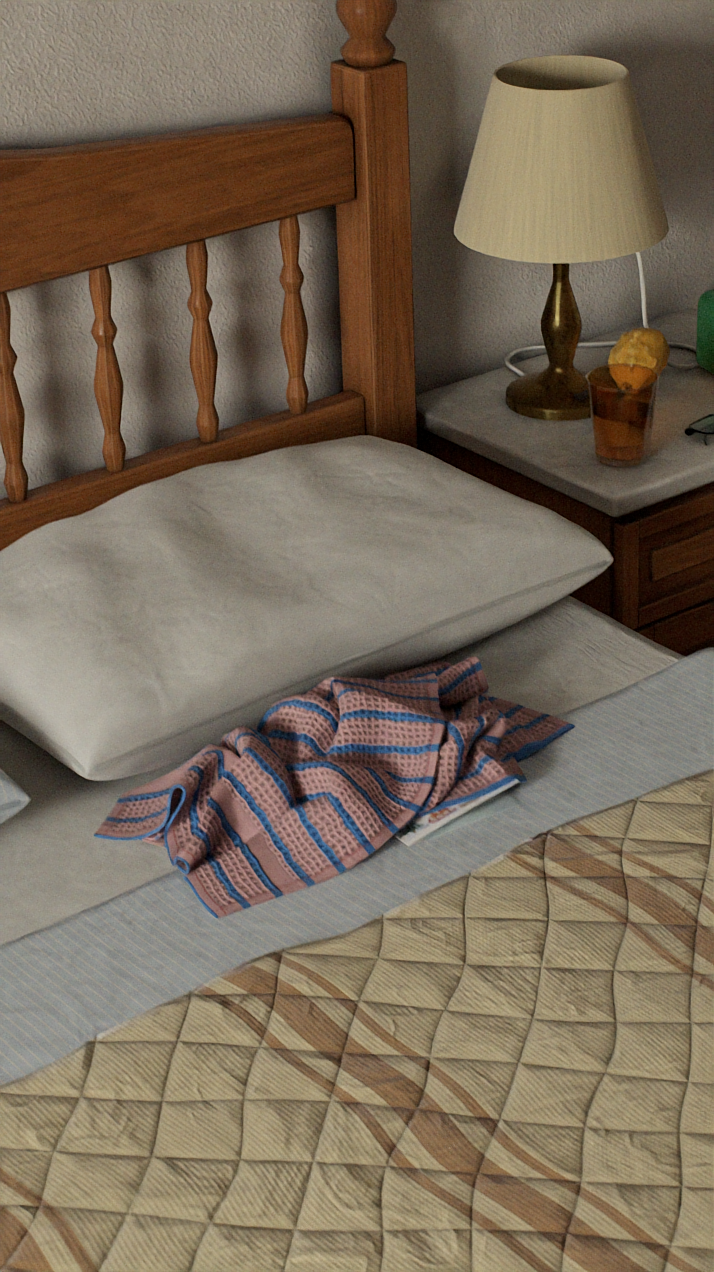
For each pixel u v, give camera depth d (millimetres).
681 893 2175
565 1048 1991
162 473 2759
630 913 2151
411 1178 1861
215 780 2283
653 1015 2024
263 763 2259
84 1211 1841
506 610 2539
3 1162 1891
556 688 2511
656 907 2158
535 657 2569
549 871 2207
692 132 3146
